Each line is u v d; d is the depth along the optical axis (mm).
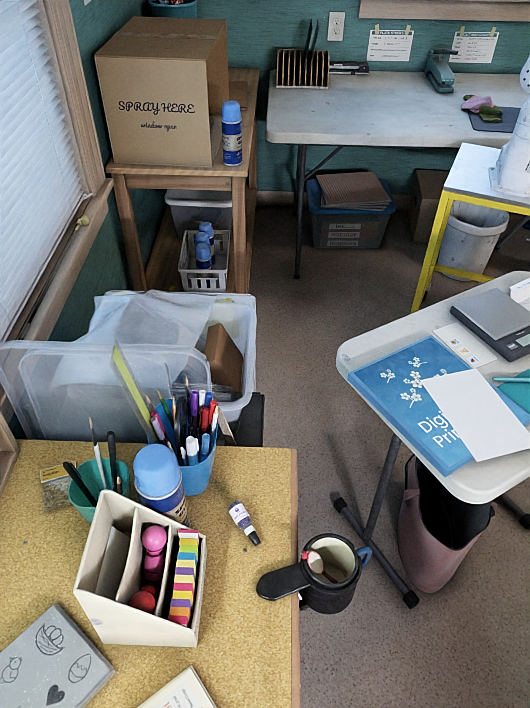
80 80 1576
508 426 1067
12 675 711
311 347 2280
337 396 2086
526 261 2751
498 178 1777
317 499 1767
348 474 1836
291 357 2236
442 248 2614
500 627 1490
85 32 1654
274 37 2520
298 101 2292
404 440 1096
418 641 1462
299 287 2575
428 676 1402
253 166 2891
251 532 857
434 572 1413
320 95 2346
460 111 2232
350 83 2460
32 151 1359
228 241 2365
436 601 1538
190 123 1741
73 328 1630
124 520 775
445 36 2495
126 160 1849
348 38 2513
